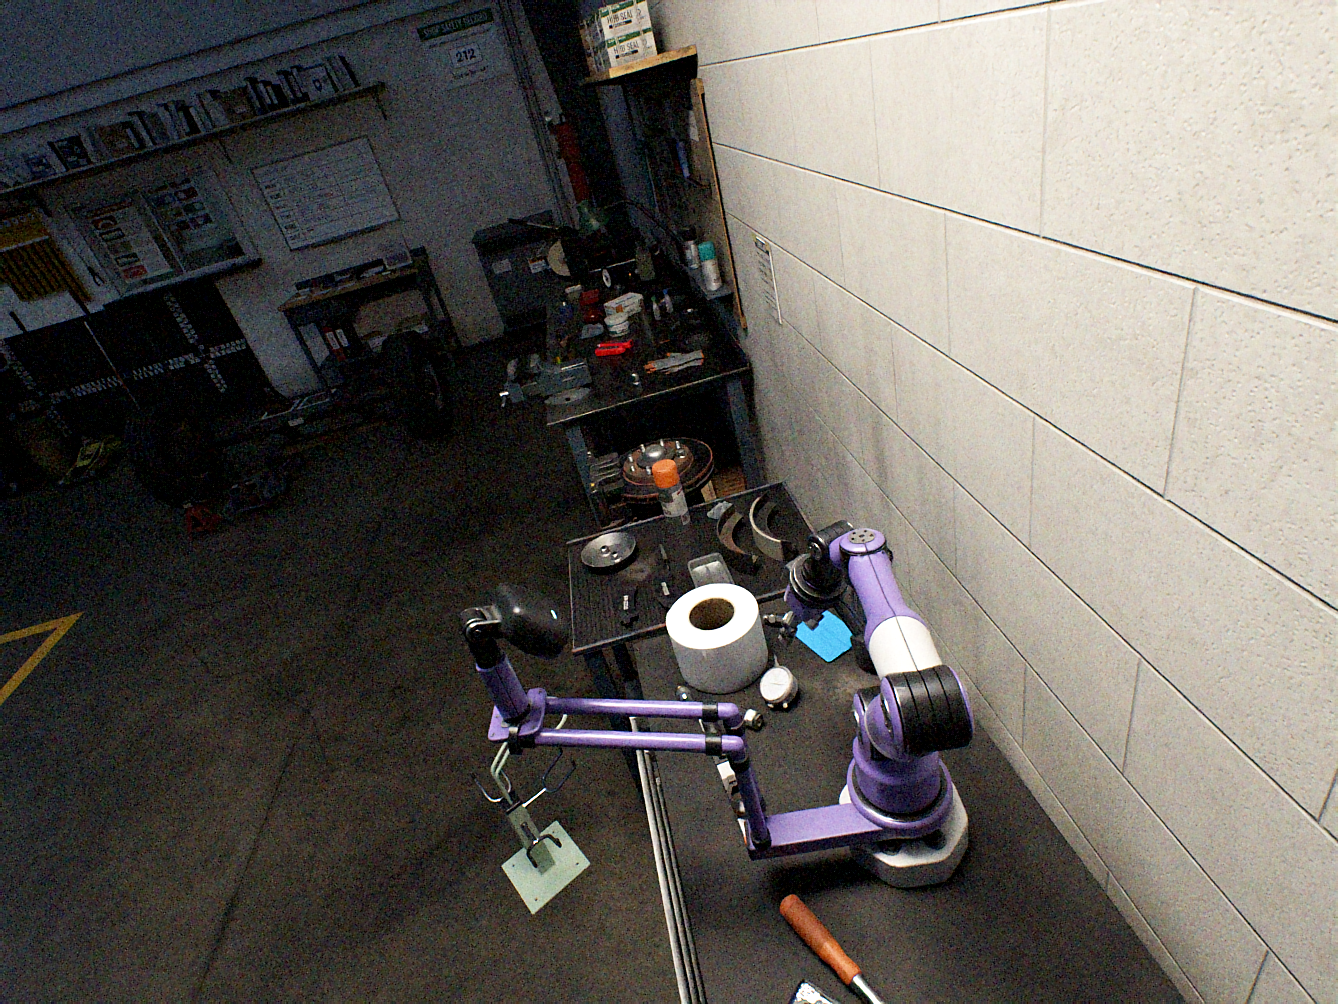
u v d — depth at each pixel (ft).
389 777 8.249
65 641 12.895
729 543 5.798
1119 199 1.996
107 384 21.923
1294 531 1.738
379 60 18.892
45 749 10.312
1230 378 1.797
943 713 1.783
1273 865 2.134
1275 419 1.703
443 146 20.070
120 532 16.706
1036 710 3.439
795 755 3.371
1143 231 1.943
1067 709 3.129
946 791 2.683
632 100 12.826
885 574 2.263
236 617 12.137
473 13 18.656
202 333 21.578
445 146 20.077
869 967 2.557
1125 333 2.121
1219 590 2.037
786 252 5.550
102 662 11.965
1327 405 1.566
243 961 6.749
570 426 8.409
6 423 21.064
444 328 21.284
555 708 2.579
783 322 6.285
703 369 8.501
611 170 20.695
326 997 6.267
